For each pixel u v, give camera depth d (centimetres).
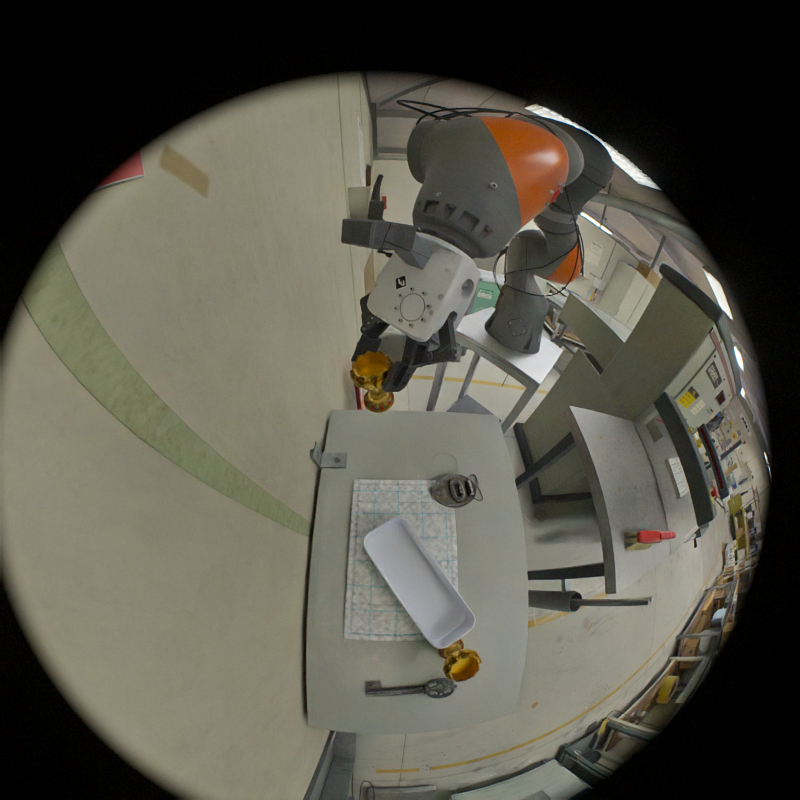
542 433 118.8
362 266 92.2
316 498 42.5
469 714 18.7
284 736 12.4
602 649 62.9
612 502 35.1
